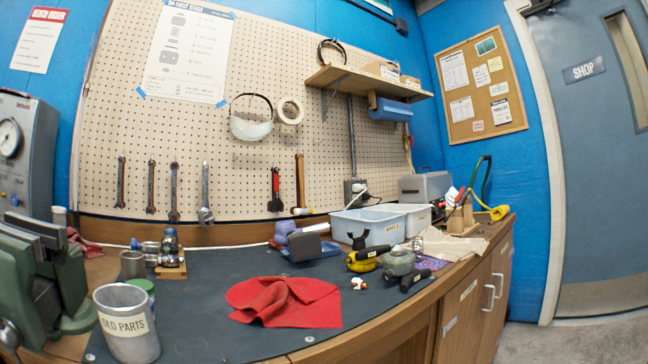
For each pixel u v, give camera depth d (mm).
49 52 450
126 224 513
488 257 557
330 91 1103
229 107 786
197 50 789
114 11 614
